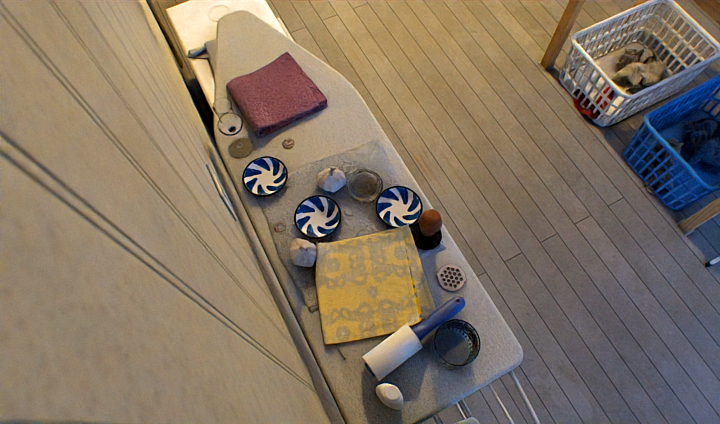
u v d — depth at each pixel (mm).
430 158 2092
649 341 1781
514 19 2417
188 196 442
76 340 117
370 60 2308
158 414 145
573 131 2149
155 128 438
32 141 148
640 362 1751
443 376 912
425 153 2102
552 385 1719
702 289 1860
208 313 286
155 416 142
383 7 2447
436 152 2104
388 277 984
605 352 1765
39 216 129
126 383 133
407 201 1056
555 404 1693
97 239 164
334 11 2436
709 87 2004
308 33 2377
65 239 138
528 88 2244
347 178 1080
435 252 1010
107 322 140
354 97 1170
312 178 1080
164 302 207
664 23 2198
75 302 126
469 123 2165
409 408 889
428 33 2378
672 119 2106
